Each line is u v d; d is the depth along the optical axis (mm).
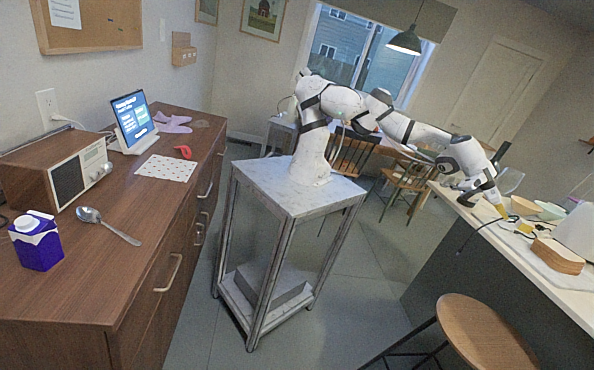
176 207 756
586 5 2697
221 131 1427
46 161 566
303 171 1001
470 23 3142
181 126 1291
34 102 719
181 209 802
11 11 612
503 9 3095
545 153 3550
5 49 614
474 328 891
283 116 2687
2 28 598
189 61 1882
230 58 3107
